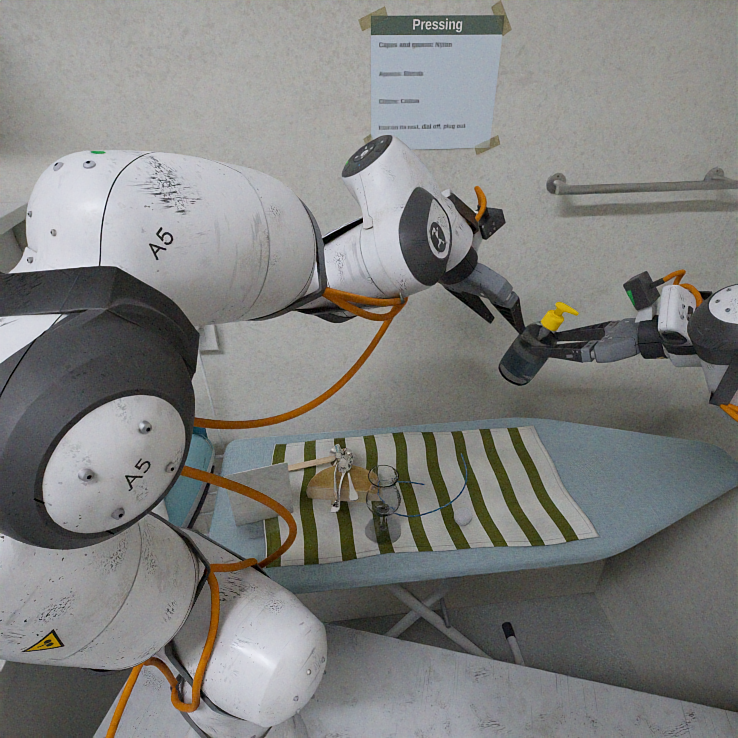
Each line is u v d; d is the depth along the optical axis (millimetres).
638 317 708
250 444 1048
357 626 1624
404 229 509
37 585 271
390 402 1172
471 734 700
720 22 820
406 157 544
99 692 934
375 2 753
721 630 1154
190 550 402
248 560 495
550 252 1009
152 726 711
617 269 1048
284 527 865
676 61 844
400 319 1054
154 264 265
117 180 254
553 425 1093
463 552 822
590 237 1001
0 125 784
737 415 556
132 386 218
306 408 467
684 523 1252
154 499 246
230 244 296
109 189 250
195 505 905
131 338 229
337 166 874
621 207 974
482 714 721
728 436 1096
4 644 275
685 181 904
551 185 930
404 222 511
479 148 884
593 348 728
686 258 1052
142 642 350
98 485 210
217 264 293
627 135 901
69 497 205
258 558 815
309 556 816
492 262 1007
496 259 1004
